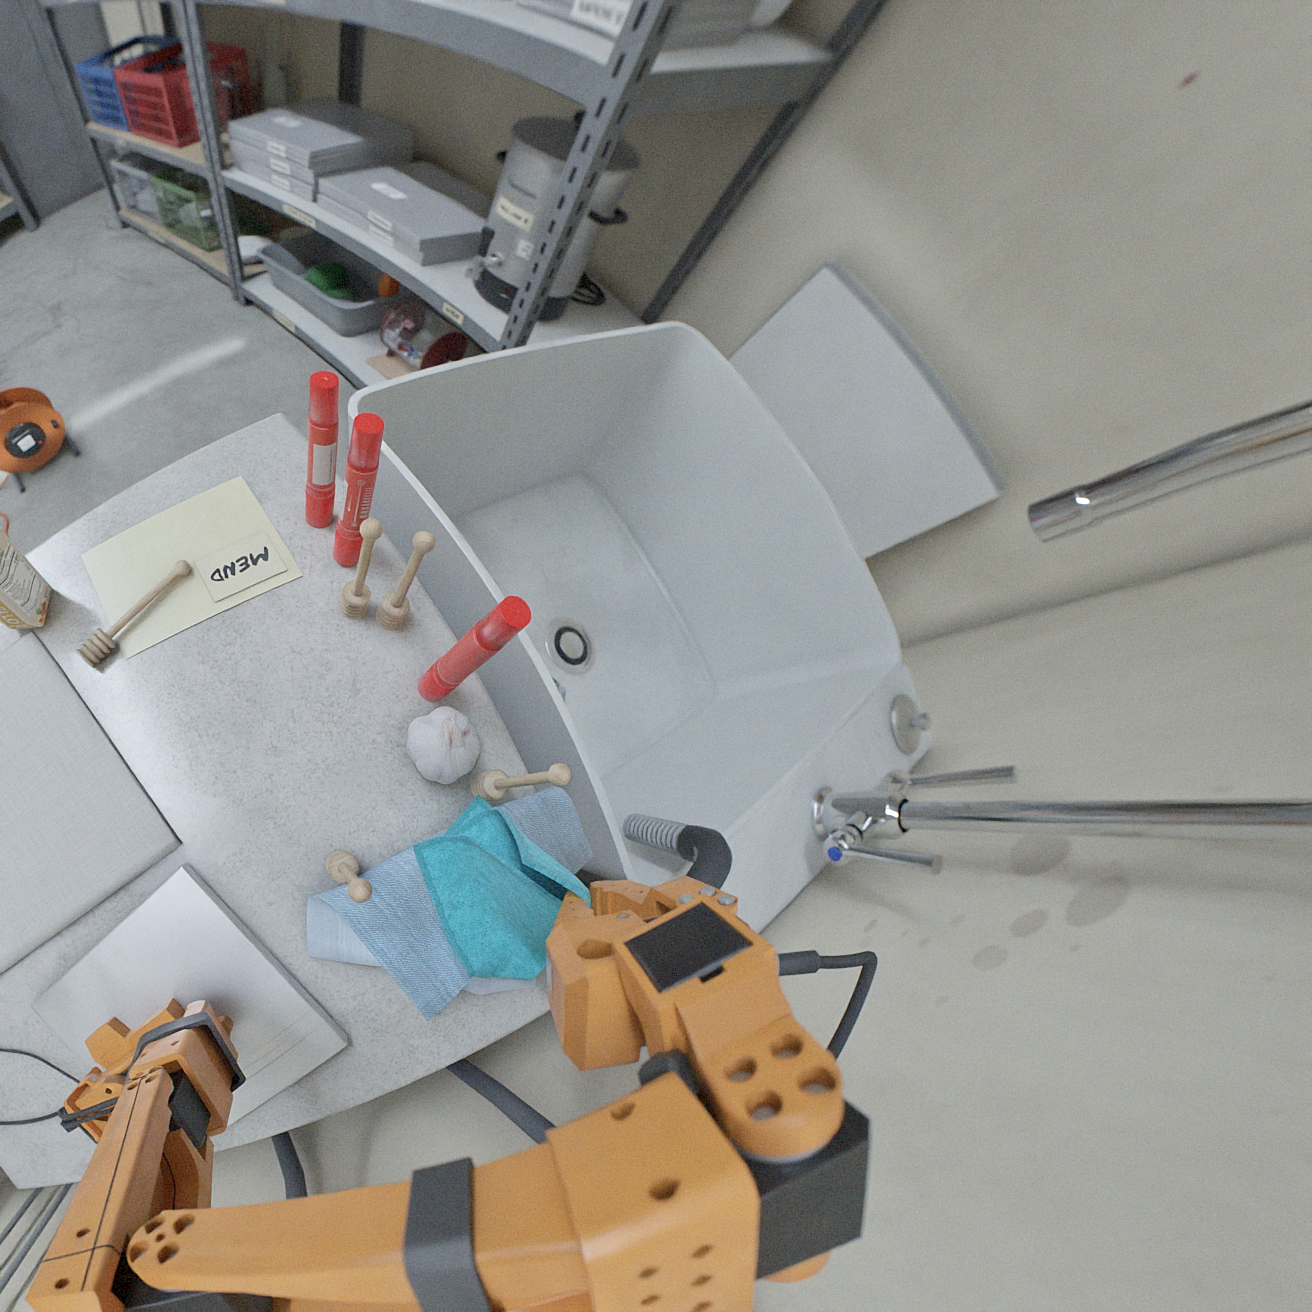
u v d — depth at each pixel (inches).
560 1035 4.48
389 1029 12.44
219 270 40.10
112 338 47.69
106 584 13.68
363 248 21.22
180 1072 8.77
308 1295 2.58
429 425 13.56
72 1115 10.26
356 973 12.61
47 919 14.23
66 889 14.05
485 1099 12.79
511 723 14.21
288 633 12.68
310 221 22.00
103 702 13.85
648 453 14.17
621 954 3.42
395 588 11.99
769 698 13.10
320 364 42.28
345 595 11.34
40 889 14.24
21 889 14.40
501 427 14.34
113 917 14.01
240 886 13.21
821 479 10.64
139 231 45.96
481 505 20.97
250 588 12.79
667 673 19.28
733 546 12.49
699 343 7.62
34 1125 15.03
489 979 11.63
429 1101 14.43
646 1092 2.14
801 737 9.12
